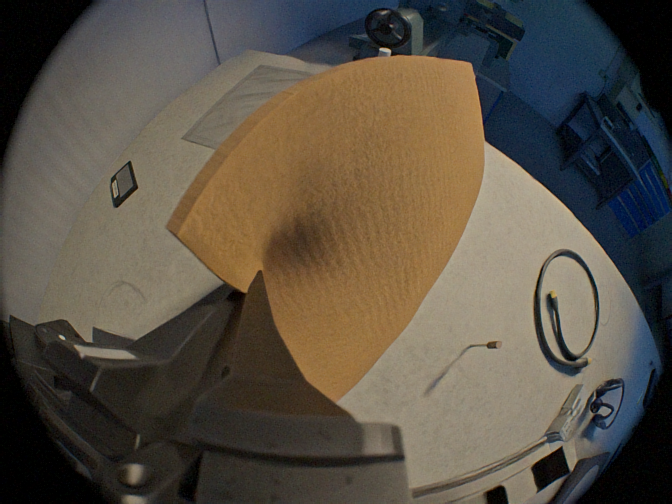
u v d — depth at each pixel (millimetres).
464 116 131
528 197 260
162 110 281
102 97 177
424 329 202
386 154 97
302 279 120
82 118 163
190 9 197
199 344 61
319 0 397
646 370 158
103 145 226
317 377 129
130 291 193
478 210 245
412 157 106
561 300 216
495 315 208
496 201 252
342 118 72
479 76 846
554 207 260
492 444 161
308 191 87
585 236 251
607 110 874
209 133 261
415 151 106
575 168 1564
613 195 1167
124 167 237
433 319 205
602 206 1344
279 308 123
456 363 192
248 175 54
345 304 129
